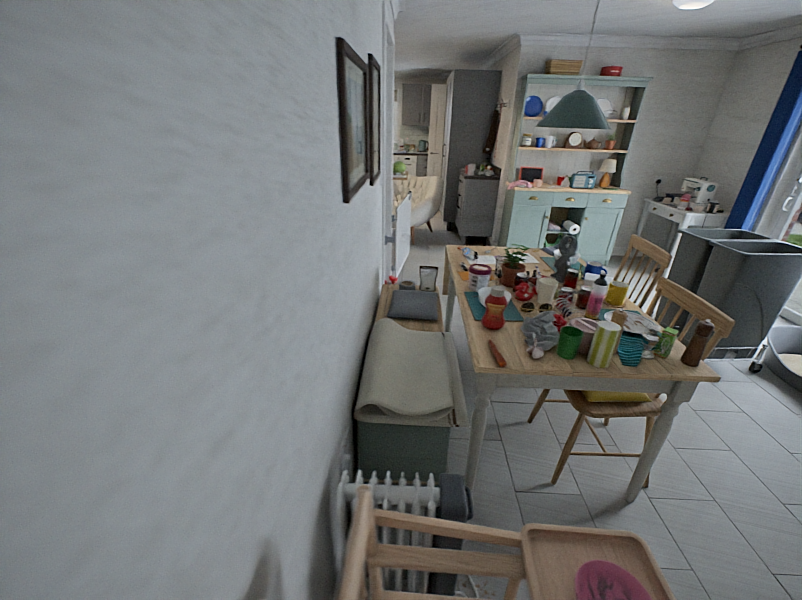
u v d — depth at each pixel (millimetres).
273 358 596
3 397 198
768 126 3294
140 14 285
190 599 384
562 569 700
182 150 342
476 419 1456
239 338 473
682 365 1330
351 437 1517
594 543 745
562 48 3835
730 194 3822
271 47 540
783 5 2678
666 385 1370
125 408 285
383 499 1010
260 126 512
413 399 1487
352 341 1443
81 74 237
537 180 4132
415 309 2175
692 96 3991
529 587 671
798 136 3165
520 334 1492
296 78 656
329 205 955
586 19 3192
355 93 1229
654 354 1384
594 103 1469
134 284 289
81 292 243
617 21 3223
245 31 457
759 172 3363
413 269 4160
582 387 1385
